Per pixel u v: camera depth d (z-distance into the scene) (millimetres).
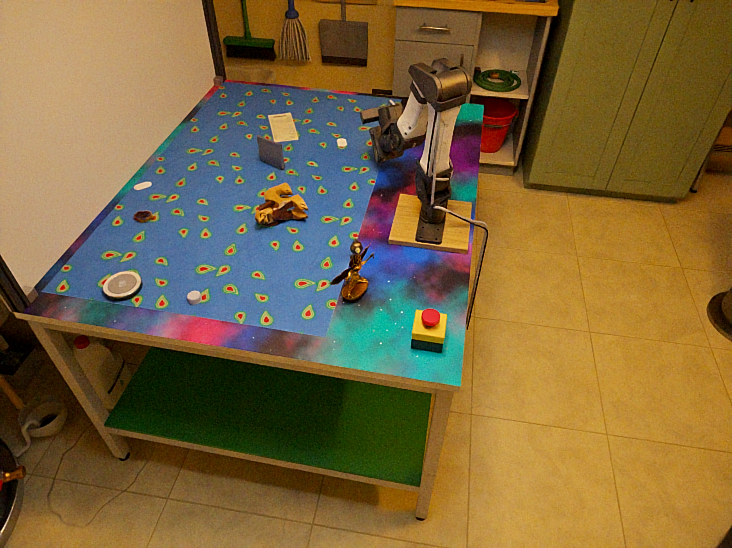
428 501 1527
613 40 2240
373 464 1512
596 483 1716
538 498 1679
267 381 1706
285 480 1713
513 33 2677
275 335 1202
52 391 1939
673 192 2662
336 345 1184
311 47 2900
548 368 2033
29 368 1947
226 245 1416
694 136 2461
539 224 2649
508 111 2844
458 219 1476
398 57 2526
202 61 1968
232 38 2880
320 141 1794
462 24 2380
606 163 2615
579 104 2447
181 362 1755
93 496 1670
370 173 1662
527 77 2711
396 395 1673
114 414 1616
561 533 1605
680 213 2724
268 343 1186
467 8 2308
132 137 1611
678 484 1716
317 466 1510
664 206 2764
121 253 1389
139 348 2081
